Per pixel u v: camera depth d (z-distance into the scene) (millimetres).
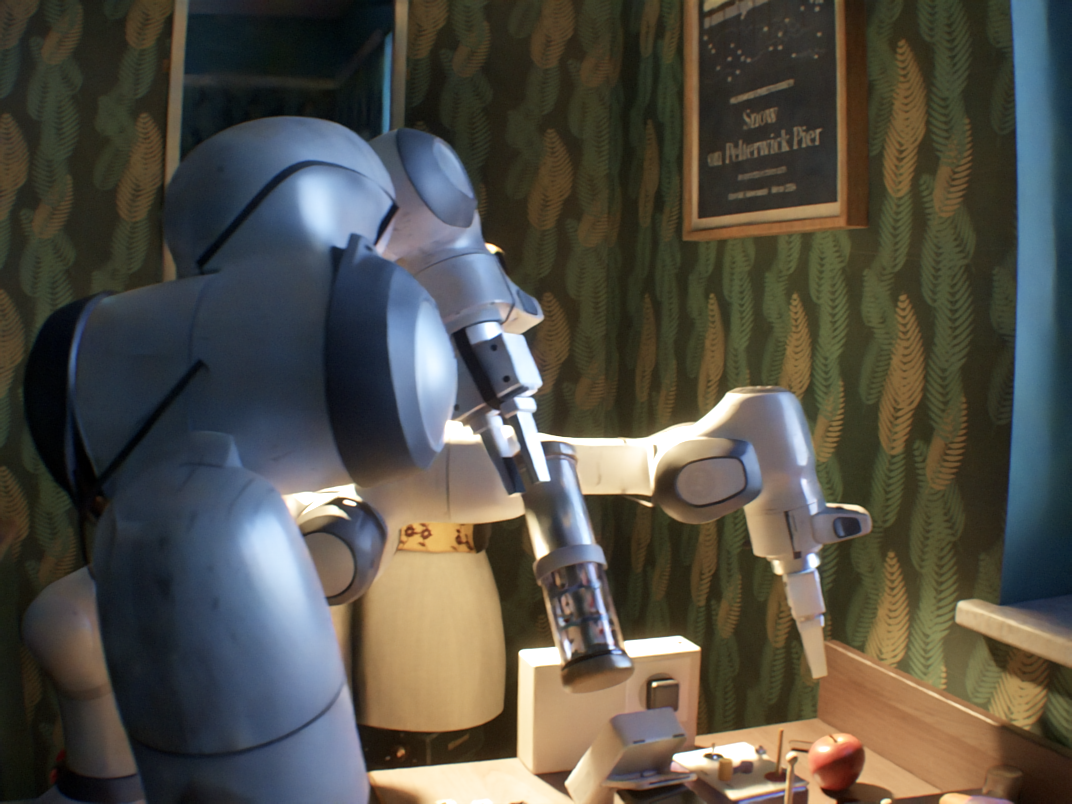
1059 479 1219
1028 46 1163
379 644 1628
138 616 457
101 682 1234
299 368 505
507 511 1227
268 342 508
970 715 1185
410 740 1634
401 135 885
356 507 1195
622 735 1126
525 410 945
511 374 937
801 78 1535
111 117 1966
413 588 1625
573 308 2280
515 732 2314
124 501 476
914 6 1322
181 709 464
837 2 1439
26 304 1945
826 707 1468
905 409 1378
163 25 1980
